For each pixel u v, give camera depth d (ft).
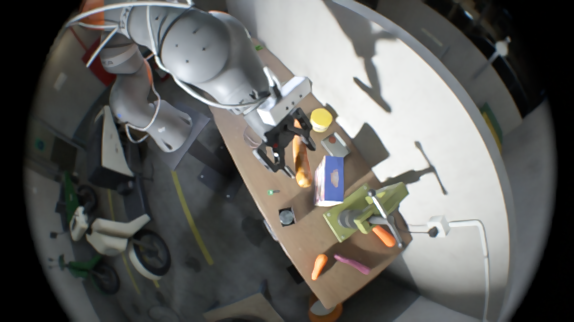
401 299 2.407
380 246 1.900
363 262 1.842
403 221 1.995
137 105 1.251
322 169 1.653
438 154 1.078
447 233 1.146
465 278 0.892
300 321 3.535
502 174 0.512
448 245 1.214
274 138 0.969
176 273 3.848
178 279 3.786
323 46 1.665
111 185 2.952
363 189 2.082
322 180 1.602
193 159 5.020
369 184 2.162
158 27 0.343
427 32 4.046
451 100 0.731
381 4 4.928
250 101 0.753
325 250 1.905
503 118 2.397
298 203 2.085
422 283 1.941
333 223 1.953
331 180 1.505
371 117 1.721
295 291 3.873
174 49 0.420
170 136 2.031
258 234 4.376
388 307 2.450
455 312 0.933
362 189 2.082
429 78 0.815
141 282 3.516
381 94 1.389
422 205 1.529
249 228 4.421
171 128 1.978
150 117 1.539
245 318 2.465
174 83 6.217
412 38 0.885
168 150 2.201
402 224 1.981
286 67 2.822
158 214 4.417
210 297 3.692
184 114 2.278
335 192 1.472
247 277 3.980
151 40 0.379
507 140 2.256
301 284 3.943
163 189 4.686
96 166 2.139
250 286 3.894
